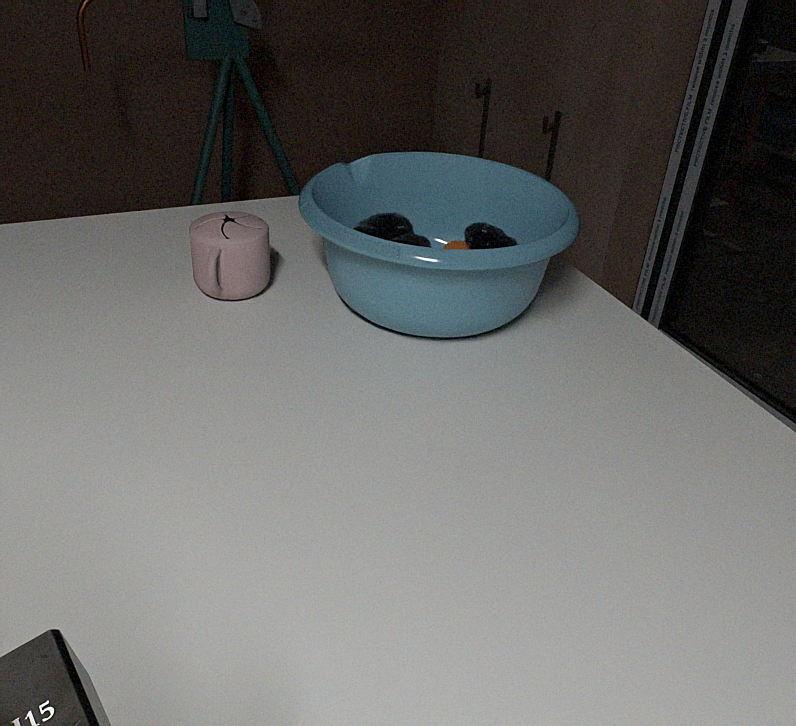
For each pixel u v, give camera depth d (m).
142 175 2.660
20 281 0.930
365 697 0.507
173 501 0.643
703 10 2.024
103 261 0.988
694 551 0.638
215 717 0.488
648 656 0.549
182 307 0.906
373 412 0.764
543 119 2.386
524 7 2.433
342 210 0.968
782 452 0.757
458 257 0.765
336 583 0.584
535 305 0.972
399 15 2.788
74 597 0.556
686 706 0.518
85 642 0.526
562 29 2.297
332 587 0.580
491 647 0.546
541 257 0.798
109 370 0.791
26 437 0.696
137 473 0.668
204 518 0.629
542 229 0.950
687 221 2.242
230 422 0.735
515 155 2.631
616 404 0.805
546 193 0.950
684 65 2.089
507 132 2.645
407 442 0.729
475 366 0.846
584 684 0.527
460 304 0.823
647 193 2.271
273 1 2.568
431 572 0.599
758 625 0.579
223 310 0.907
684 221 2.251
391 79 2.899
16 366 0.785
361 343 0.868
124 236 1.052
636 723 0.505
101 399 0.750
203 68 2.574
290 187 2.096
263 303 0.927
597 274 2.377
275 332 0.875
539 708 0.509
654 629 0.569
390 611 0.566
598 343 0.905
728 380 2.223
